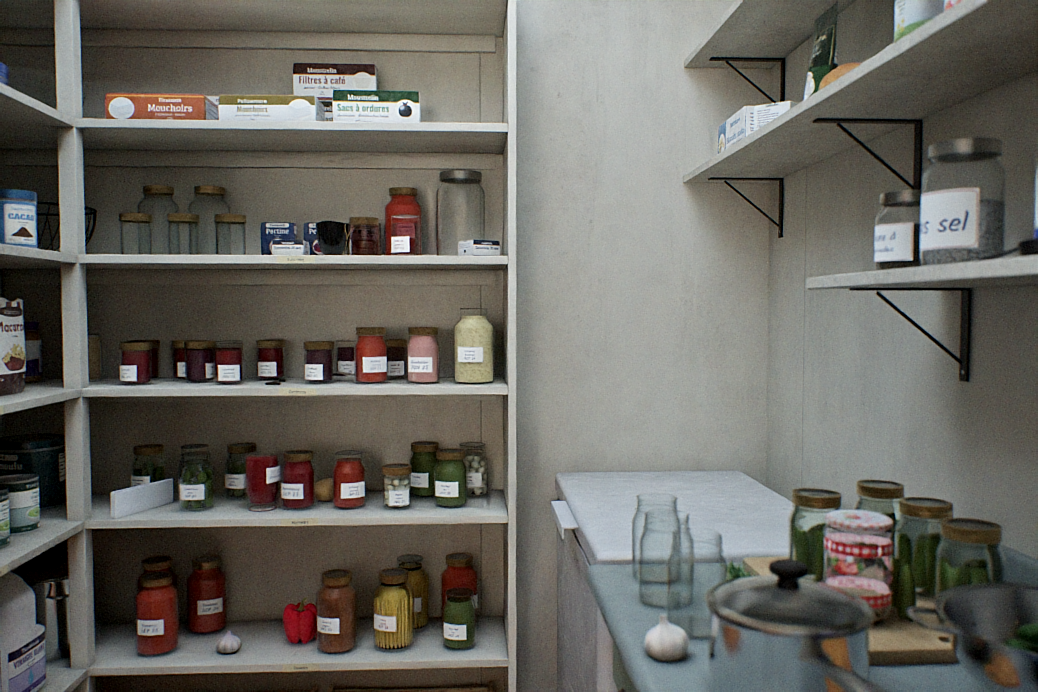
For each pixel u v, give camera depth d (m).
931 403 1.481
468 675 2.295
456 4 1.976
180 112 1.965
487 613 2.290
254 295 2.218
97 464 2.217
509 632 1.999
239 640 2.047
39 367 2.099
